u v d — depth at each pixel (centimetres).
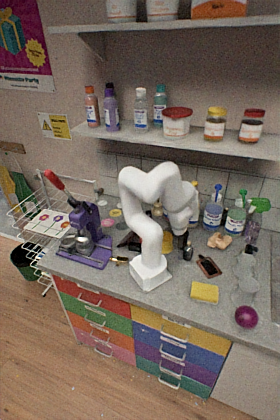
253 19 65.2
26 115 145.0
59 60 117.0
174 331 104.7
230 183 117.7
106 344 146.1
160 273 96.7
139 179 75.8
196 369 117.5
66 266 110.1
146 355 131.8
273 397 104.8
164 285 100.2
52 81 124.6
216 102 100.6
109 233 126.5
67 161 153.4
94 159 143.8
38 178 168.4
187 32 90.9
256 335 83.0
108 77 112.4
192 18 77.7
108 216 137.7
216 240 114.1
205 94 100.5
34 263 201.1
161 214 136.5
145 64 102.9
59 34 109.9
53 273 110.8
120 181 82.0
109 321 125.4
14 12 111.9
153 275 95.3
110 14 83.8
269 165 106.6
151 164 129.2
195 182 114.9
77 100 125.6
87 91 104.2
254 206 107.8
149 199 75.0
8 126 156.2
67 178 162.4
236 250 113.8
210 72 95.3
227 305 92.1
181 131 94.5
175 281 101.5
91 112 108.1
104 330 134.8
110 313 119.5
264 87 91.2
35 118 143.6
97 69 112.3
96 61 110.3
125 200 88.2
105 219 135.6
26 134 154.0
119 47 103.1
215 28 87.0
